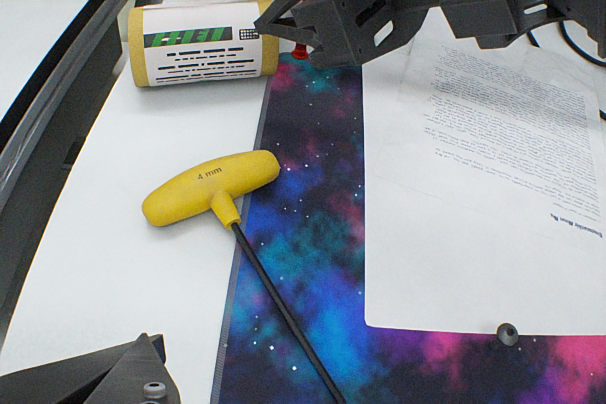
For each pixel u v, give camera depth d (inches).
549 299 11.21
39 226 38.50
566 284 11.55
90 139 12.93
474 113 15.42
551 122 15.82
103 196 11.77
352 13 8.24
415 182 13.11
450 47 18.00
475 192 13.16
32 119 15.18
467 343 10.31
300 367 9.63
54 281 10.11
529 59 18.31
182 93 14.50
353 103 14.97
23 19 16.71
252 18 13.22
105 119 13.49
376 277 11.16
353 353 9.94
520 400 9.48
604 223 13.08
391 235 11.95
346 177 13.01
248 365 9.53
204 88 14.75
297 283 10.86
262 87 15.05
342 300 10.72
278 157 13.18
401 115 14.80
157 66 13.08
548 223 12.78
